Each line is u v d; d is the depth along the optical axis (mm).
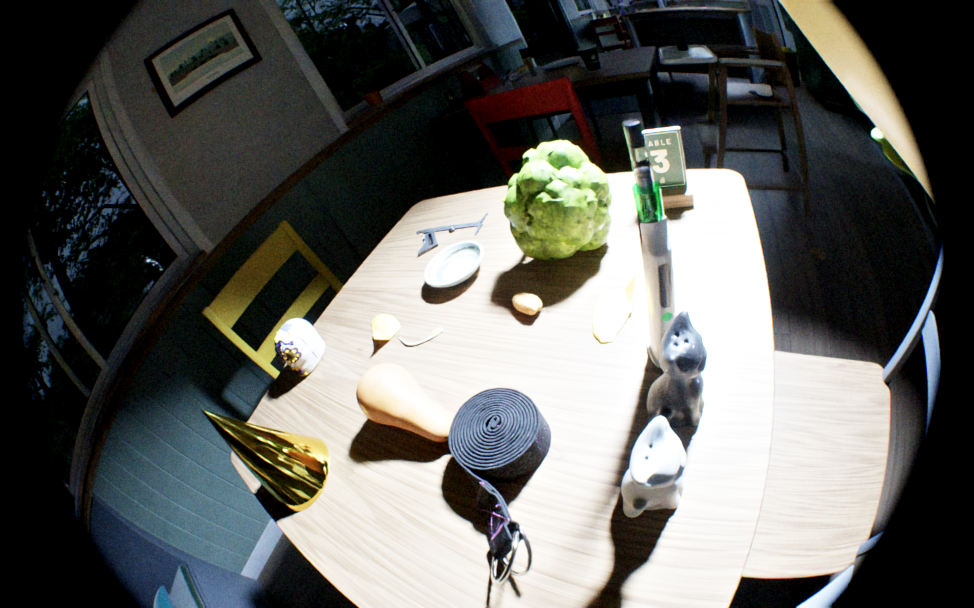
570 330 364
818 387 383
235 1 705
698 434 229
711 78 1188
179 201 774
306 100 1139
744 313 277
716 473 200
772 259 1073
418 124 1642
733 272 313
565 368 334
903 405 368
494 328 414
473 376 376
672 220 410
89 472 418
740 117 1902
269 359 871
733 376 245
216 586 661
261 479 307
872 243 776
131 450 635
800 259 994
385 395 329
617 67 1138
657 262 212
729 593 126
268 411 491
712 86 1221
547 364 347
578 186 358
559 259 451
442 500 284
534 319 397
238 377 1041
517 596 197
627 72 1030
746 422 213
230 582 768
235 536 935
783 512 296
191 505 804
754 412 214
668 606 144
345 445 377
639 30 2401
